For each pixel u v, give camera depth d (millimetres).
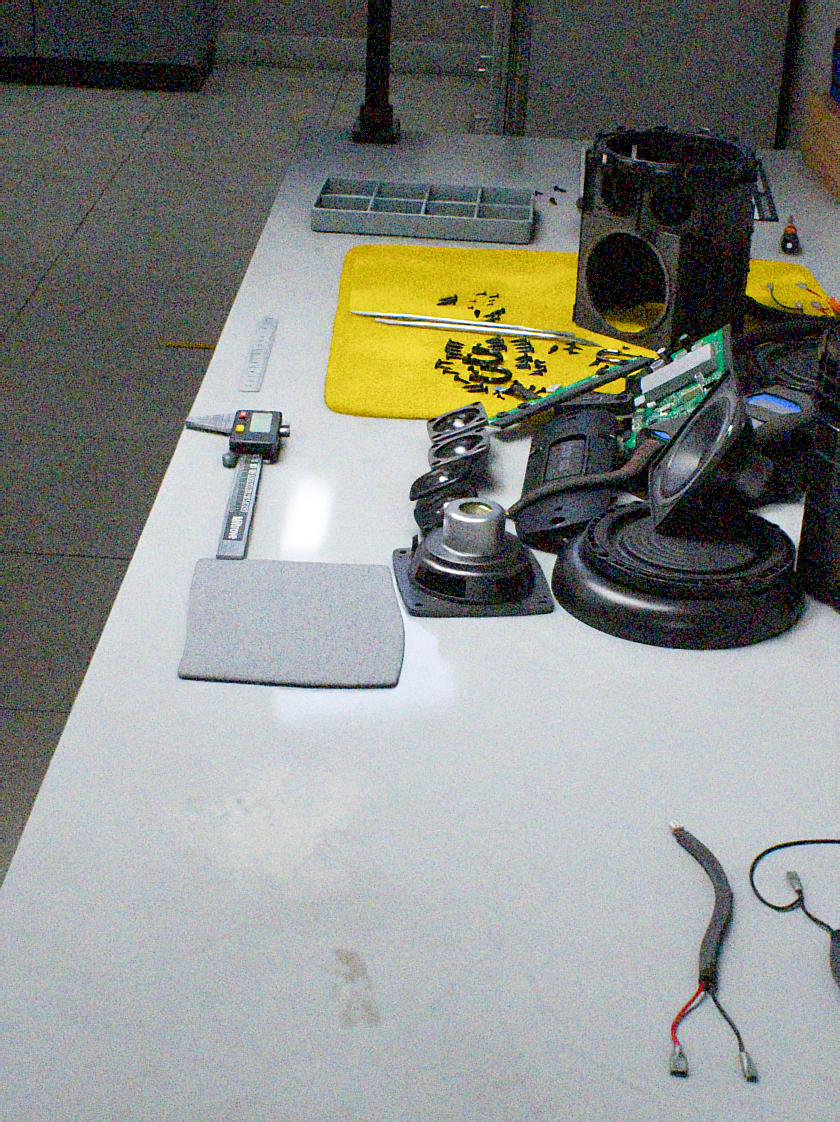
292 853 948
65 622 2789
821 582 1204
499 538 1192
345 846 955
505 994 859
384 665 1109
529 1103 797
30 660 2687
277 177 4942
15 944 876
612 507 1251
